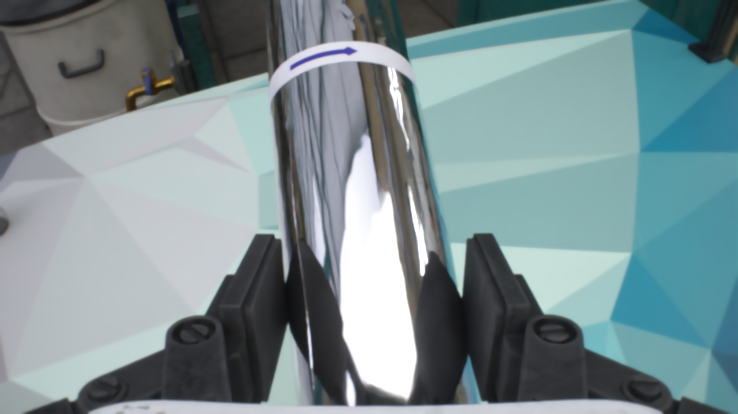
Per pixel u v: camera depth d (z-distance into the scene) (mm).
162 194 597
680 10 1127
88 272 514
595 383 87
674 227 543
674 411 82
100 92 1166
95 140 678
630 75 772
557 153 636
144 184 611
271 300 123
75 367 433
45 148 671
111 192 602
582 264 512
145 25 1177
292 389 425
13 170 639
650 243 528
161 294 495
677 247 522
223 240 545
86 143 674
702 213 557
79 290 497
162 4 1253
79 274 512
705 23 1071
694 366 420
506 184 598
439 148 646
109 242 544
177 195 596
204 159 641
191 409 66
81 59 1086
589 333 455
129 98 1014
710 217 552
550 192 587
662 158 628
